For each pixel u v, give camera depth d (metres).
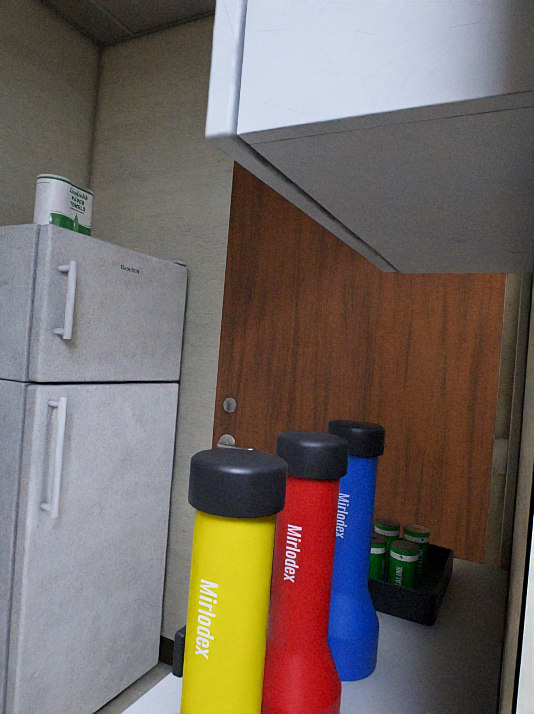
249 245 1.832
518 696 0.092
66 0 2.052
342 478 0.354
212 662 0.201
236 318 1.844
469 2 0.191
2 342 1.491
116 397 1.691
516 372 0.567
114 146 2.311
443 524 1.519
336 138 0.232
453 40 0.193
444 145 0.230
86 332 1.556
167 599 2.083
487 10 0.188
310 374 1.716
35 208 1.703
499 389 1.545
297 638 0.276
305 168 0.272
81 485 1.579
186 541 2.050
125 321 1.705
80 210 1.798
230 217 1.870
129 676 1.841
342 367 1.669
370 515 0.357
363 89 0.209
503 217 0.329
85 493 1.596
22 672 1.424
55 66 2.158
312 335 1.718
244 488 0.197
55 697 1.537
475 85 0.189
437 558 0.540
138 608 1.863
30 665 1.447
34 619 1.450
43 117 2.125
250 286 1.824
